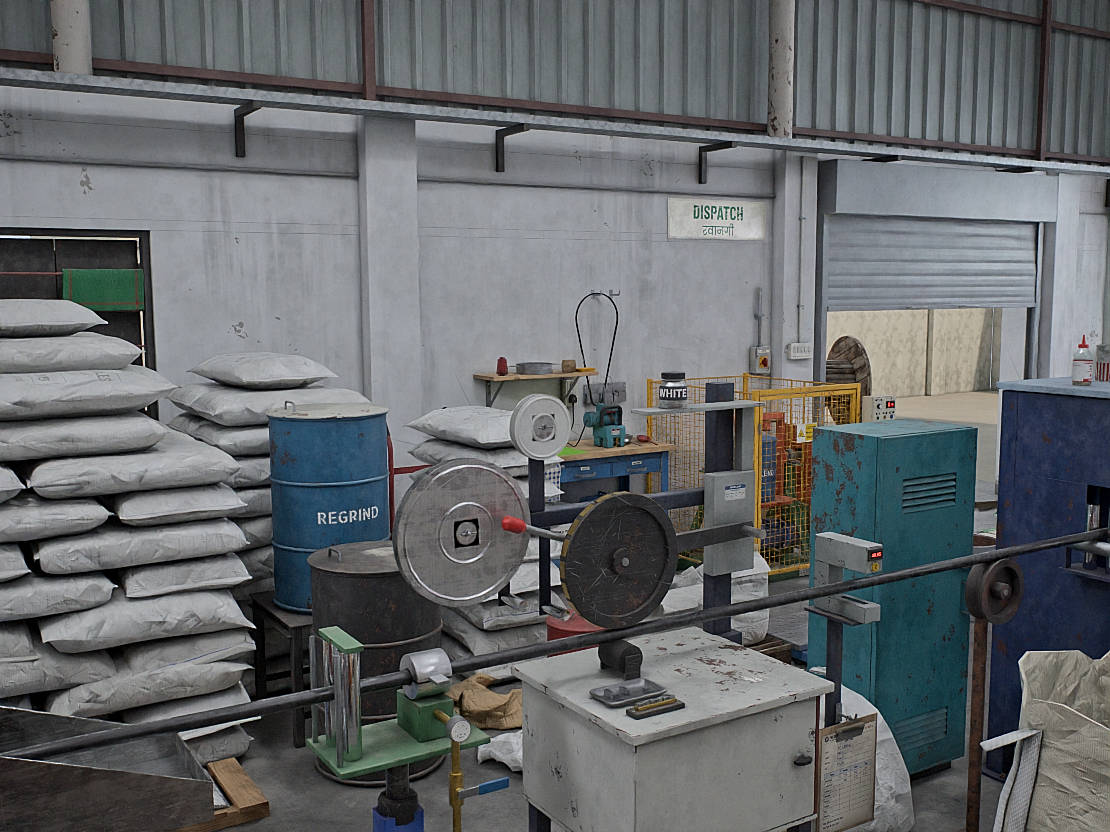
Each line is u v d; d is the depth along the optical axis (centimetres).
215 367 510.2
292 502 437.3
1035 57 930.7
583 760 241.9
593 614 250.0
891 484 371.9
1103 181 953.9
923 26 855.5
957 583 395.7
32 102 510.4
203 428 491.1
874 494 371.5
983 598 322.5
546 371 642.3
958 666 400.7
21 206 512.3
